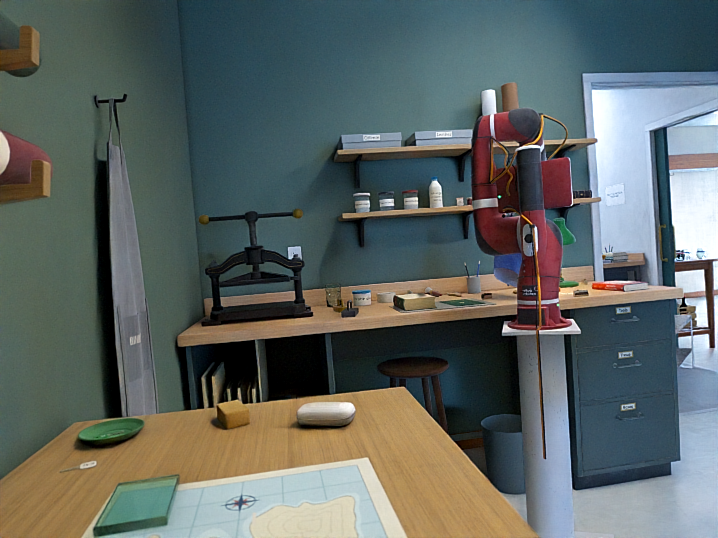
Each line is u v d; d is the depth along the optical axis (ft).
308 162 8.870
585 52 9.509
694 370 13.292
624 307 7.337
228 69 8.643
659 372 7.452
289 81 8.787
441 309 7.010
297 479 2.186
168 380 5.988
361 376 9.100
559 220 7.938
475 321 9.170
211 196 8.664
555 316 5.441
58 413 3.185
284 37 8.754
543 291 5.420
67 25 3.800
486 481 2.038
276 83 8.758
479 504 1.861
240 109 8.689
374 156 8.652
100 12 4.572
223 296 8.737
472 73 9.223
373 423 2.846
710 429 9.317
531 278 5.464
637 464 7.446
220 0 8.593
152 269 5.695
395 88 9.040
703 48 9.845
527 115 5.759
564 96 9.475
